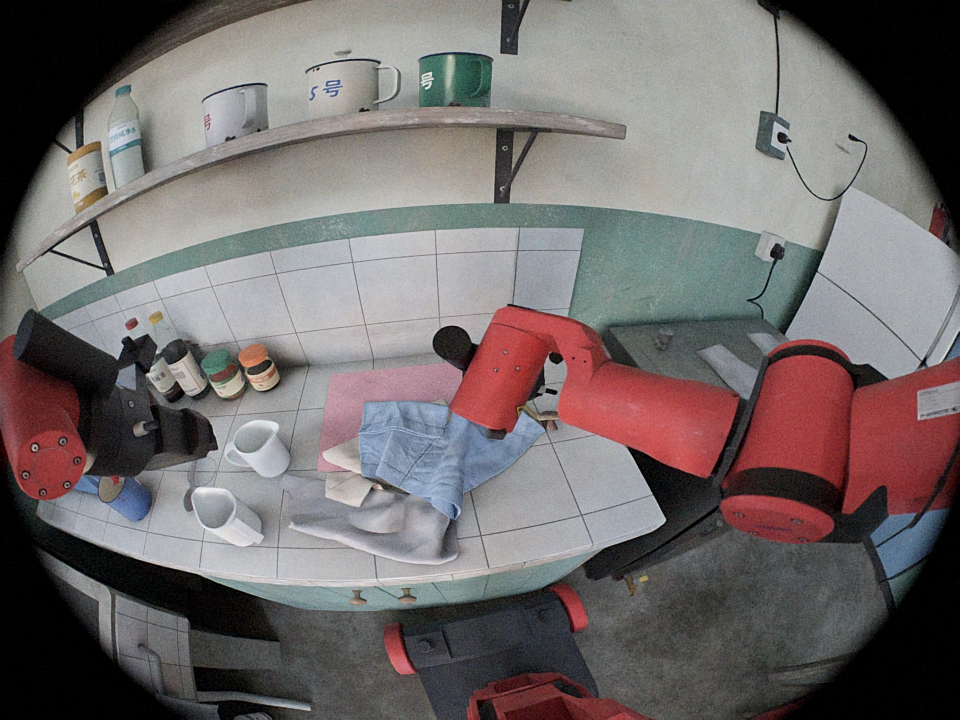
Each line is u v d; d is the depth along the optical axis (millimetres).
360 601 469
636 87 402
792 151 484
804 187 564
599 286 716
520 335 301
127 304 464
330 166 440
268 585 448
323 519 431
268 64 274
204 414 569
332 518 420
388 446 509
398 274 604
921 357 361
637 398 221
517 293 684
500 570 413
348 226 523
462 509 465
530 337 301
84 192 200
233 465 484
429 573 382
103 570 378
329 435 557
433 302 662
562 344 268
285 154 403
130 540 305
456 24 297
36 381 71
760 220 639
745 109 416
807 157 491
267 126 293
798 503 102
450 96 294
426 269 608
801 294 878
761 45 267
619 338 719
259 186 427
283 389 644
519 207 560
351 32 274
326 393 642
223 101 217
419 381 676
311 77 243
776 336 774
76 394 111
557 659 647
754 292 822
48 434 66
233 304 557
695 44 312
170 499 399
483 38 323
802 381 141
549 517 455
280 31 232
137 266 429
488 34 318
